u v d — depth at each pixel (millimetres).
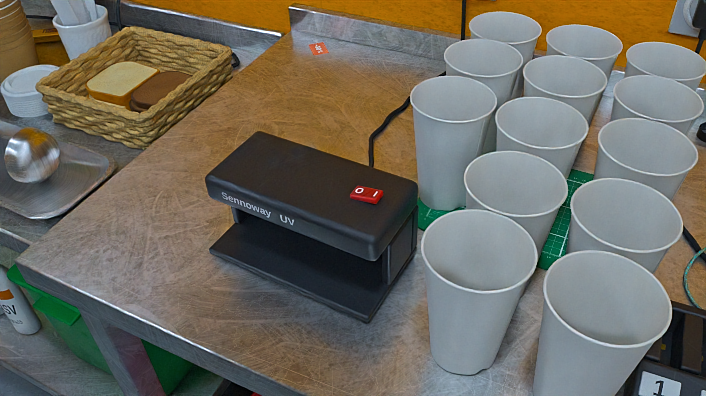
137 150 909
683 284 604
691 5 756
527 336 564
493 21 791
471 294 443
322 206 558
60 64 1124
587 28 750
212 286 623
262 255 637
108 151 910
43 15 1297
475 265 535
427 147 635
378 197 555
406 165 763
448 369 535
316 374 541
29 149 803
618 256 458
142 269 643
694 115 618
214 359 567
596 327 503
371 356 554
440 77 658
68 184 852
